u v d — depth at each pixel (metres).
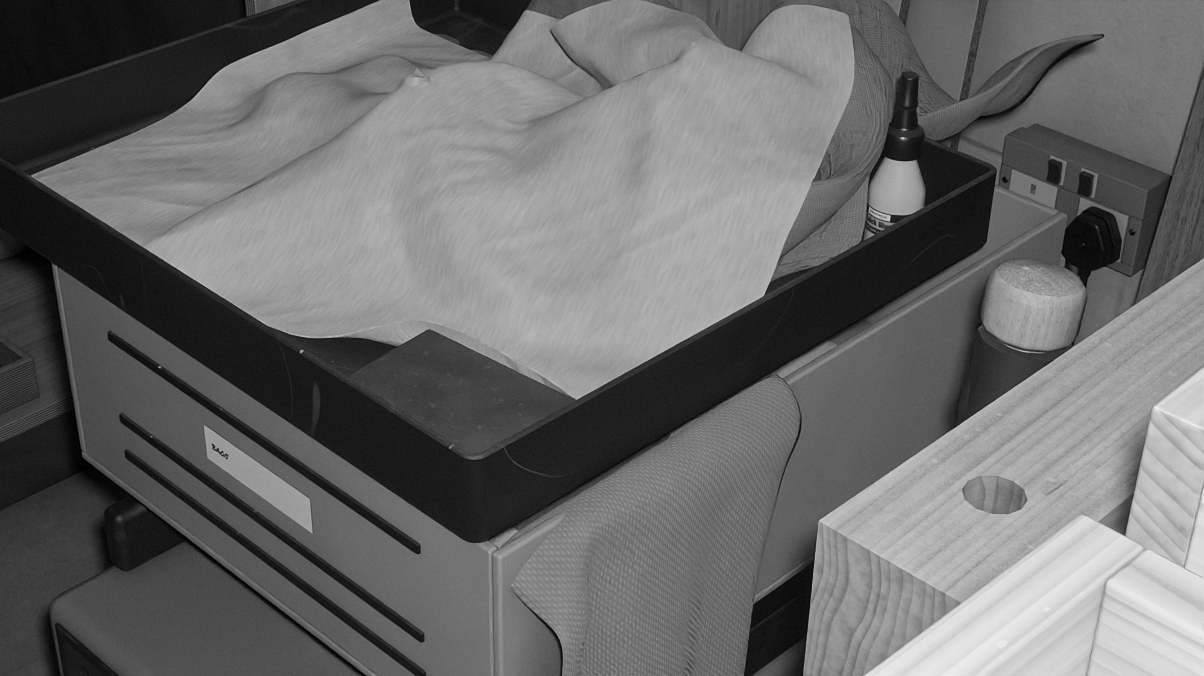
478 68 1.074
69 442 2.057
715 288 0.993
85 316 1.069
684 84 1.020
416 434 0.857
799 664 1.133
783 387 0.971
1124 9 1.639
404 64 1.227
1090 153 1.693
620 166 1.017
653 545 0.909
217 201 1.118
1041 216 1.145
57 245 1.048
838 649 0.603
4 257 2.253
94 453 1.131
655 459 0.912
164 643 1.122
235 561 1.051
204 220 1.040
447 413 0.900
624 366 0.980
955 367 1.109
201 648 1.119
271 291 1.031
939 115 1.127
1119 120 1.685
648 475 0.902
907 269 1.043
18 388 2.004
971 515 0.590
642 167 1.008
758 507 0.972
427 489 0.869
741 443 0.938
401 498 0.898
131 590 1.161
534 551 0.875
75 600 1.153
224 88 1.226
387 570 0.934
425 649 0.937
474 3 1.348
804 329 0.990
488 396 0.913
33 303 2.186
